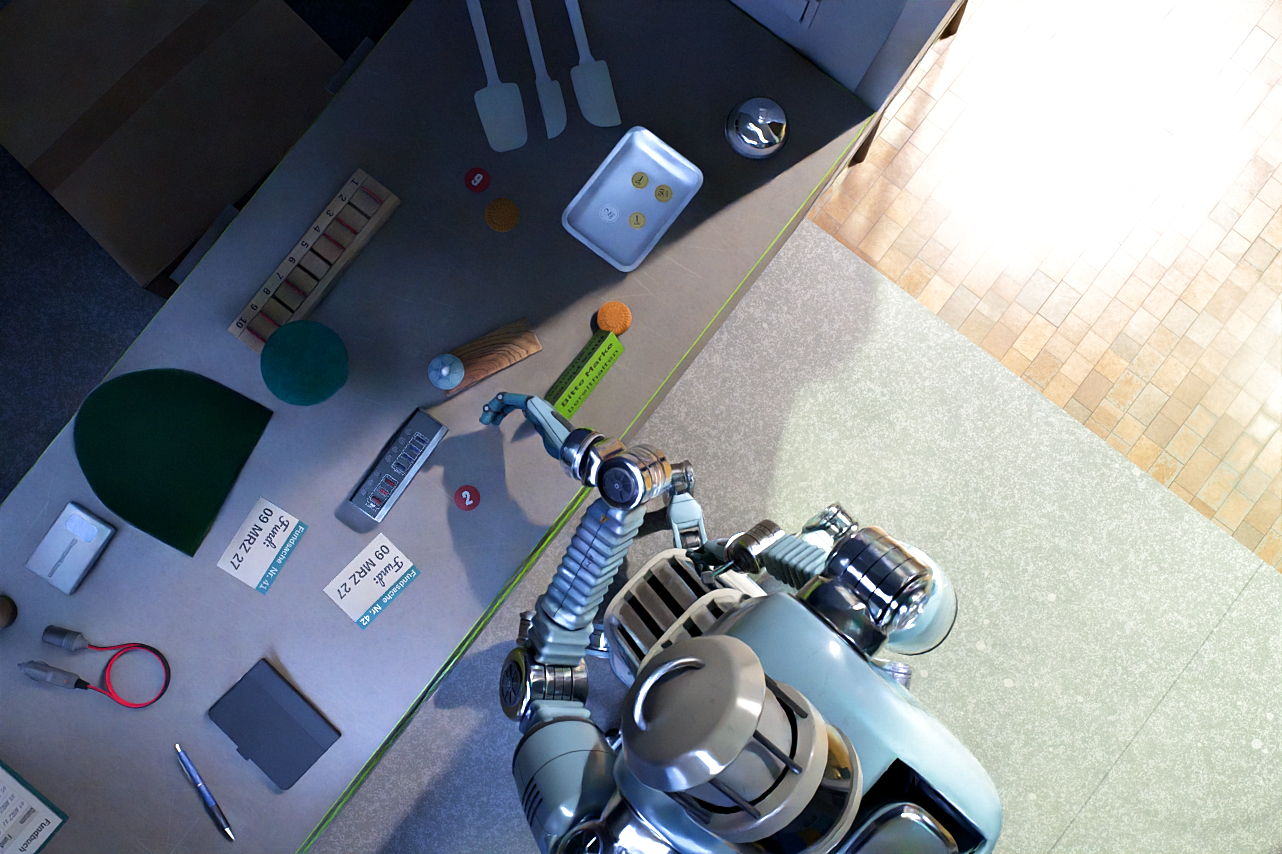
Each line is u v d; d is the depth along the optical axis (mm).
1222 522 2449
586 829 1255
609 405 1526
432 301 1532
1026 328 2470
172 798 1486
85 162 1942
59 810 1480
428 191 1541
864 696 1202
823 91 1557
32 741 1488
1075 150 2497
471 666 2410
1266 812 2411
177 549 1502
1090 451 2455
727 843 996
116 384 1512
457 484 1516
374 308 1530
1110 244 2484
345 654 1500
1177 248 2486
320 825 1573
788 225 1587
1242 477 2456
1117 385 2465
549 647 1436
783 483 2442
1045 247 2482
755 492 2440
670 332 1533
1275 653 2433
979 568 2436
